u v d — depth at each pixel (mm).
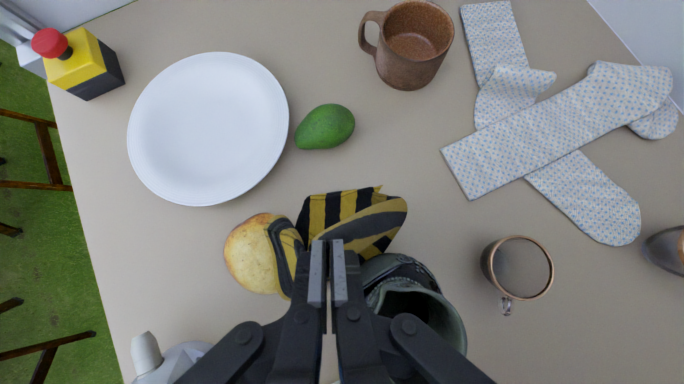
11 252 1223
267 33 403
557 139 334
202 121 368
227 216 346
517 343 302
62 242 1225
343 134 316
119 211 353
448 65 380
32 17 381
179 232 344
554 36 384
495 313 310
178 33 410
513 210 334
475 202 338
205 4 419
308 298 94
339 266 108
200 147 360
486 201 338
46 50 317
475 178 336
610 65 341
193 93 371
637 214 319
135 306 326
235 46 400
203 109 371
